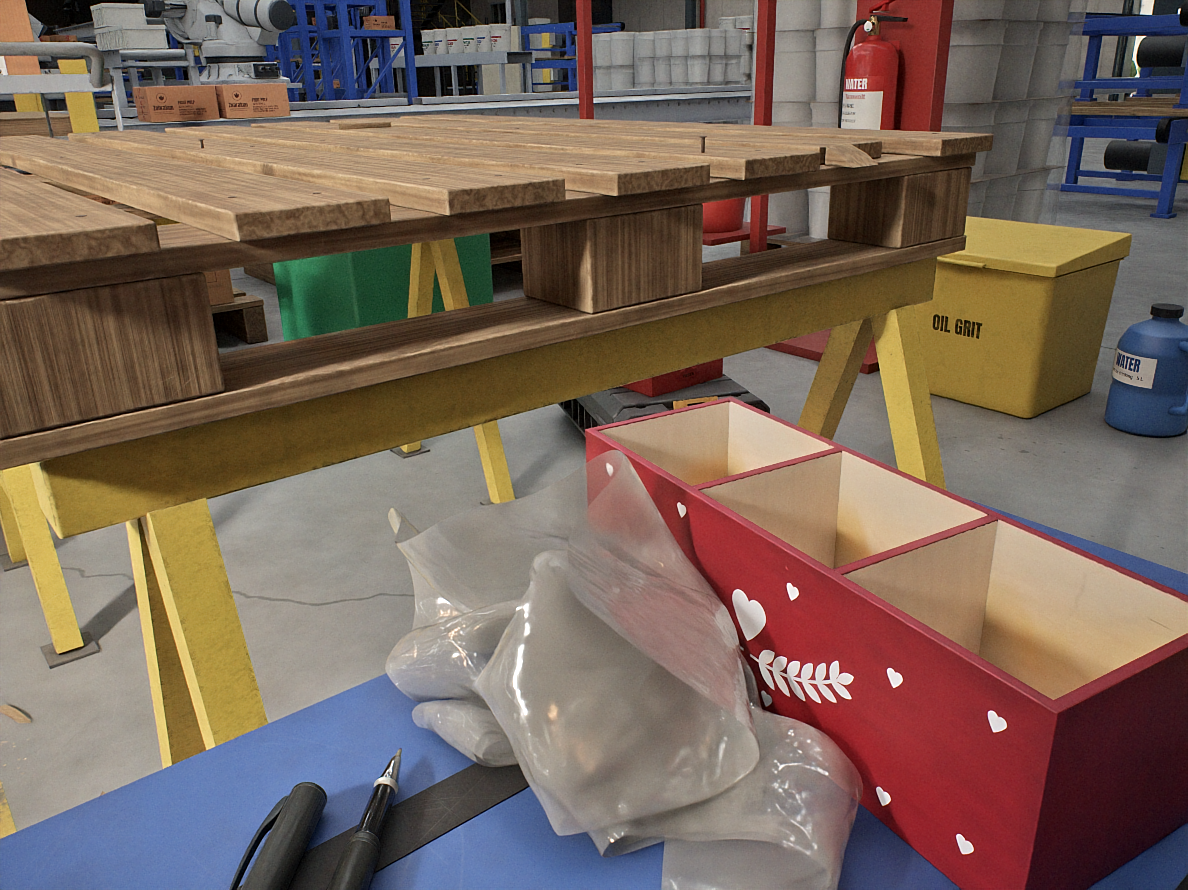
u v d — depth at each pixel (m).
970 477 2.033
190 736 0.808
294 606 1.596
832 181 0.936
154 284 0.568
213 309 3.075
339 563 1.734
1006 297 2.302
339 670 1.421
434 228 0.675
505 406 0.783
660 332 0.871
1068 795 0.279
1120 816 0.303
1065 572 0.351
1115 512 1.861
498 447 1.930
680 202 0.817
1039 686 0.372
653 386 2.009
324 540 1.822
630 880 0.315
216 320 3.391
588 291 0.783
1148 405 2.199
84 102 4.031
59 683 1.406
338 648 1.476
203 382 0.602
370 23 10.057
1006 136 3.679
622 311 0.809
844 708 0.341
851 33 2.691
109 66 7.080
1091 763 0.281
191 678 0.643
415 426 0.733
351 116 6.314
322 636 1.509
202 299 0.588
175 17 8.310
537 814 0.344
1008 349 2.336
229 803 0.352
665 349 0.881
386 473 2.123
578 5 3.502
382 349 0.702
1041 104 3.789
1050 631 0.362
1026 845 0.280
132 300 0.563
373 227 0.646
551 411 2.487
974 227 2.579
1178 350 2.144
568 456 2.193
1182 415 2.154
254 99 6.018
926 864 0.318
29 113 4.547
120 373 0.570
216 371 0.605
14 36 2.166
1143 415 2.211
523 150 0.977
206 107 5.855
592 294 0.783
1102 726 0.277
